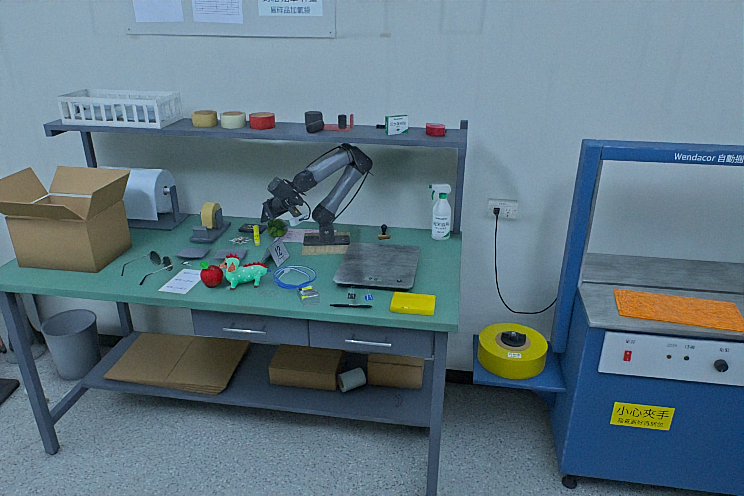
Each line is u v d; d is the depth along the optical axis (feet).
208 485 7.357
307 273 6.728
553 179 7.651
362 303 6.138
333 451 7.902
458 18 7.019
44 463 7.687
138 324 9.861
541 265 8.193
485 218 8.036
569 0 6.742
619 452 6.843
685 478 6.844
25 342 7.111
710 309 6.331
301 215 7.053
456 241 7.640
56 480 7.424
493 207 7.820
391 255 7.008
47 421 7.608
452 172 7.837
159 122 7.173
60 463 7.688
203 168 8.426
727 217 7.487
